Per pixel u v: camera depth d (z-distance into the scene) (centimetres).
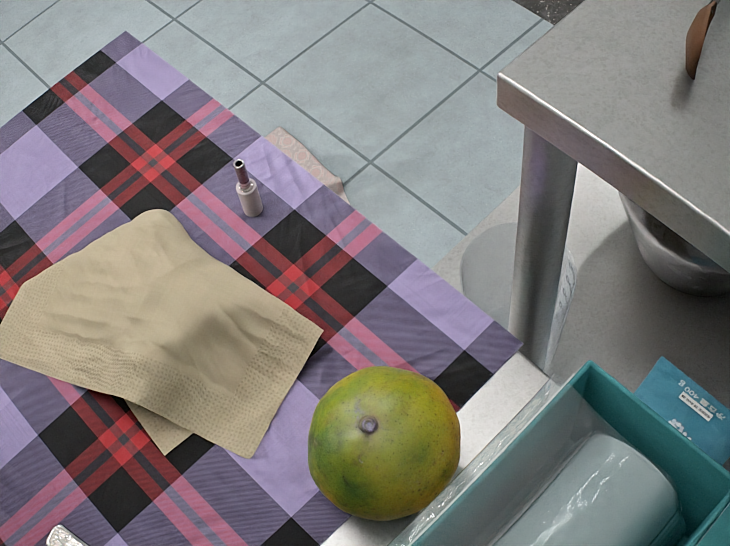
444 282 56.0
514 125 169.4
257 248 58.6
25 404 54.5
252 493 50.4
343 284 56.6
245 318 53.5
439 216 160.8
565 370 97.7
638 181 40.8
